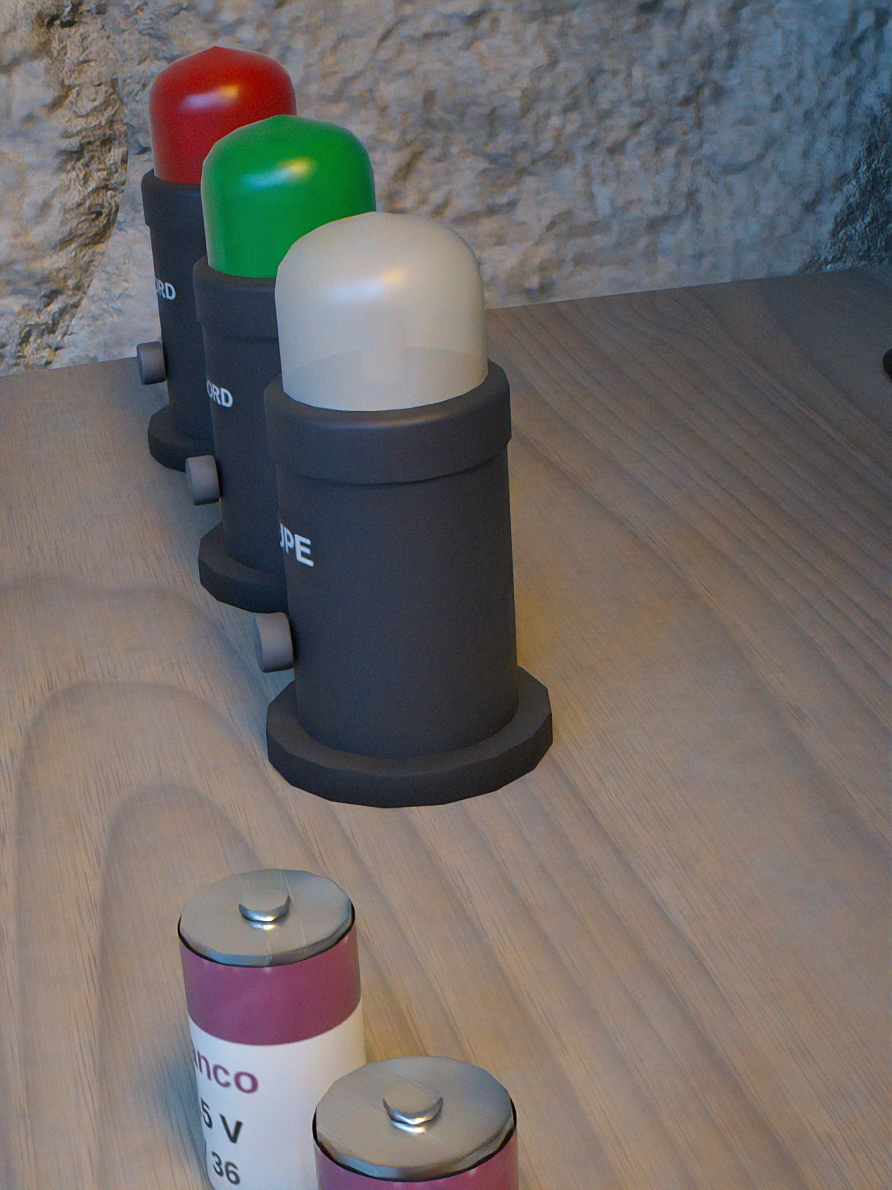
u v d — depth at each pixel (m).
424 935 0.429
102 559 0.598
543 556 0.571
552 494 0.606
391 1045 0.400
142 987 0.424
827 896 0.426
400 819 0.466
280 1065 0.347
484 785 0.470
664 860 0.443
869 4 0.733
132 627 0.559
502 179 0.751
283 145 0.509
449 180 0.748
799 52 0.739
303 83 0.726
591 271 0.771
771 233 0.772
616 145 0.749
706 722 0.489
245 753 0.497
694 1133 0.371
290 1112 0.351
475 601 0.458
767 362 0.682
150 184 0.614
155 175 0.618
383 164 0.743
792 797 0.458
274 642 0.472
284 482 0.455
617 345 0.707
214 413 0.551
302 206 0.511
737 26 0.732
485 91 0.734
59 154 0.727
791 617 0.529
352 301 0.425
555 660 0.521
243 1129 0.355
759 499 0.591
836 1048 0.386
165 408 0.670
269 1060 0.346
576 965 0.415
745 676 0.505
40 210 0.736
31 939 0.442
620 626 0.533
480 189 0.751
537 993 0.409
